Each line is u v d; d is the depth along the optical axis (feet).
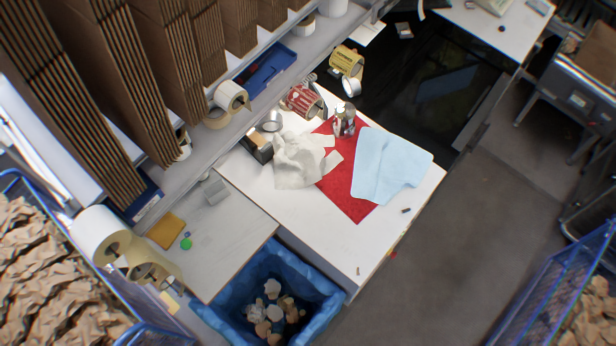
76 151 2.508
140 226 4.356
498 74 7.165
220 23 3.453
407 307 8.499
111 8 2.159
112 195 3.107
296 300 8.053
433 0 7.876
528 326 6.238
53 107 2.259
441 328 8.281
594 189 7.721
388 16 7.738
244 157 6.419
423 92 6.982
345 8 5.615
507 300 8.476
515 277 8.705
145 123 2.967
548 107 10.764
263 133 6.604
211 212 6.060
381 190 6.123
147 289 8.736
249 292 7.624
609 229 5.800
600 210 7.281
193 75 3.232
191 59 3.118
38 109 2.472
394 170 6.272
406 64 7.255
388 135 6.559
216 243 5.851
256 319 7.444
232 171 6.316
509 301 8.472
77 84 2.223
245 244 5.843
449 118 6.747
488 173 9.862
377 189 6.139
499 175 9.828
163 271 5.019
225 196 6.171
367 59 7.257
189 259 5.747
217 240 5.871
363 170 6.279
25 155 3.531
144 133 3.060
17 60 1.820
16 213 5.589
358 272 5.609
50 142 3.664
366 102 6.848
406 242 9.136
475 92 6.983
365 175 6.240
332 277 6.337
